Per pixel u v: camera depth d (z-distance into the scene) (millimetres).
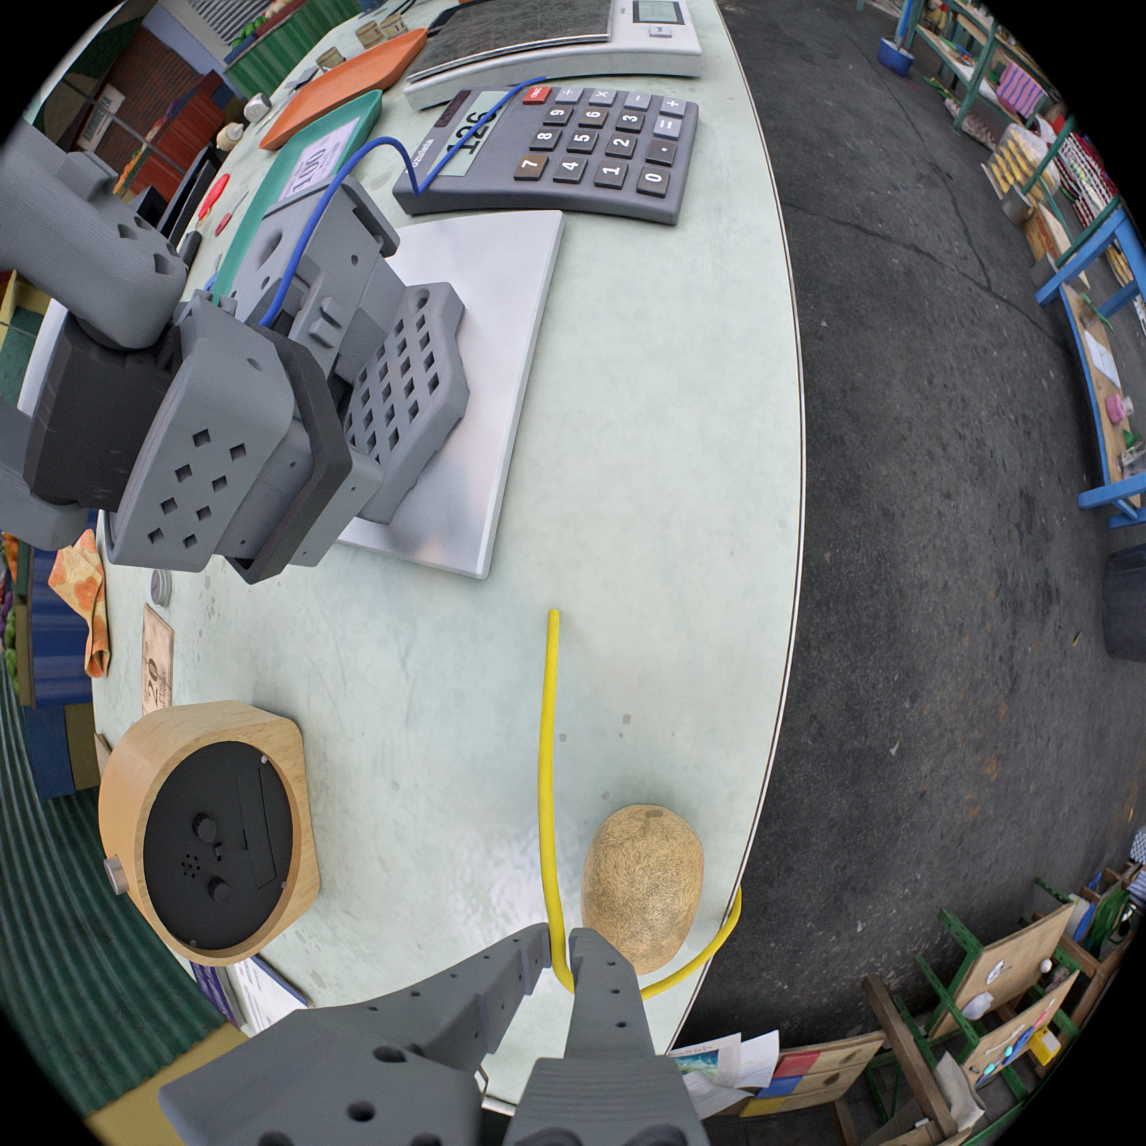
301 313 99
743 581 132
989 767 640
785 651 127
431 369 132
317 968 168
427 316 134
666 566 138
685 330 140
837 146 798
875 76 701
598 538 144
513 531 151
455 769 152
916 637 749
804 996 726
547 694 117
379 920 158
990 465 685
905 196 734
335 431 94
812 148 825
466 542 144
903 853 704
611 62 142
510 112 148
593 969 65
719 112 138
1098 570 488
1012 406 648
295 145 209
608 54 136
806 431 843
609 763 139
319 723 168
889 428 785
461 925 148
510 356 144
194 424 54
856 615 797
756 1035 745
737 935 805
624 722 139
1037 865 489
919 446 759
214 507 71
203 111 1538
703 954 106
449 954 149
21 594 687
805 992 728
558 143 142
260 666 179
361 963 160
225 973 193
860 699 782
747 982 780
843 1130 322
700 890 98
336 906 164
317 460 87
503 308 146
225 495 71
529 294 144
